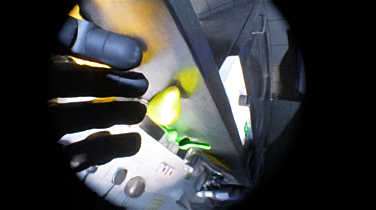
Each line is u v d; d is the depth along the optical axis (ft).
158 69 0.737
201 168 4.673
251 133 1.783
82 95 0.263
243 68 1.162
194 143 1.661
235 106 1.072
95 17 0.689
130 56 0.209
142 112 0.353
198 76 0.561
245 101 1.055
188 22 0.437
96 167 1.860
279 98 3.579
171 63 0.608
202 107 0.782
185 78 0.638
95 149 0.299
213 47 1.392
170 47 0.520
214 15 2.611
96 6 0.587
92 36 0.188
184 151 3.751
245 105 1.068
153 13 0.426
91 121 0.297
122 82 0.285
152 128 2.806
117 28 0.646
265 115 2.792
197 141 1.705
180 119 1.322
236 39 1.272
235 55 1.062
